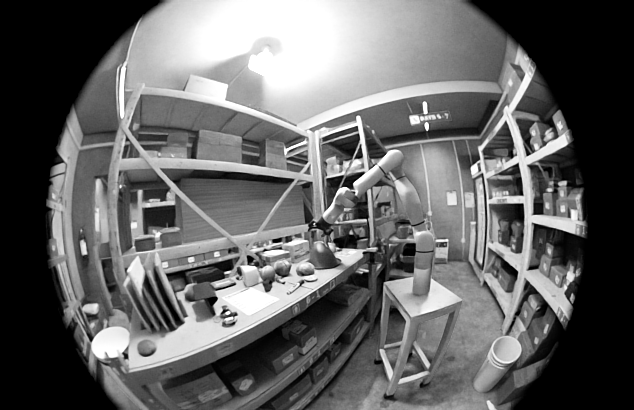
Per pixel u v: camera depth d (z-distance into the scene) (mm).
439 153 2748
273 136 1457
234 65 1082
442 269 2522
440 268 2590
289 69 1340
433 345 968
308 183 1916
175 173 806
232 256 2458
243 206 1095
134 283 256
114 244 350
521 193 908
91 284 625
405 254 1811
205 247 762
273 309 525
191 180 790
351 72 1426
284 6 461
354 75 1479
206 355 284
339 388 784
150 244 538
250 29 657
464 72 853
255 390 409
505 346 347
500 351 366
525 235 589
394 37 761
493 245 1317
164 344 246
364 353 1123
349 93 1872
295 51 1063
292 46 986
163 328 311
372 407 563
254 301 578
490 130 1499
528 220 542
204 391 270
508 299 792
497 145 1151
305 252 1182
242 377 389
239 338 376
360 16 576
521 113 478
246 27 618
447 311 542
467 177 2441
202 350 280
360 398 663
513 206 1214
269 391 414
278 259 938
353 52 1085
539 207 604
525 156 461
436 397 451
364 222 1414
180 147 690
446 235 2869
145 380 107
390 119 2556
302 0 411
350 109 2107
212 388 300
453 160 2579
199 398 241
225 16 403
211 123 1005
